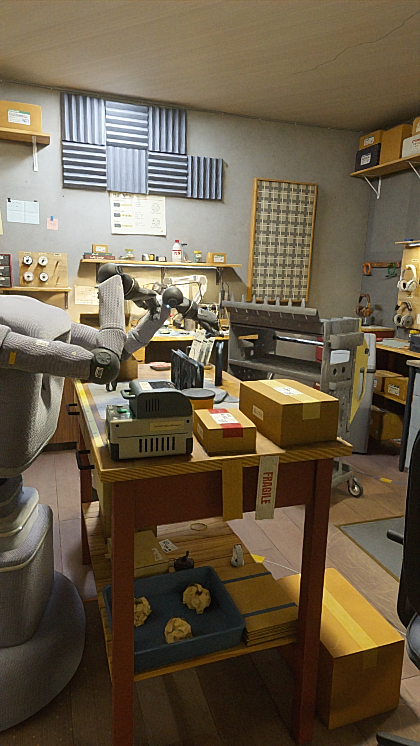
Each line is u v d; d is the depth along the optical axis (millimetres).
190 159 3791
